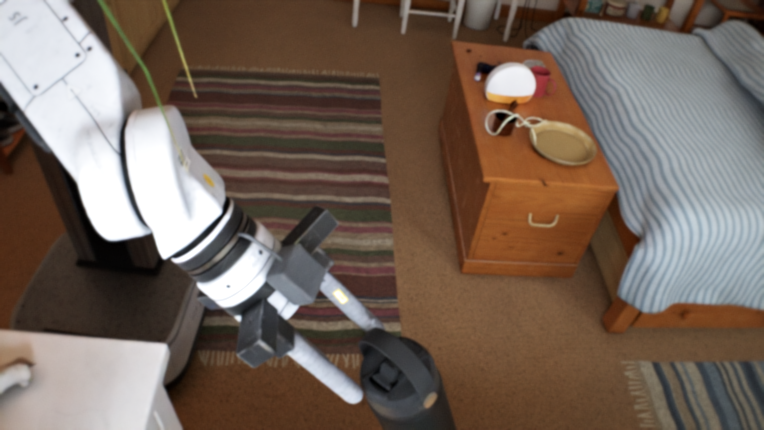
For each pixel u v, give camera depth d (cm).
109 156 32.3
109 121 33.7
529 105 205.0
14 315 138.5
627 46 232.8
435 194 234.8
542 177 173.3
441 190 237.1
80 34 34.4
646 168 174.7
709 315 186.0
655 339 190.2
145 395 59.1
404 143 258.9
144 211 33.6
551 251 197.5
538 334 187.1
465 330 185.3
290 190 226.0
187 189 35.2
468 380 171.2
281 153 242.9
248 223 39.7
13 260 183.0
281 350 39.7
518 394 169.2
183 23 328.1
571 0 370.9
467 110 198.2
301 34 330.5
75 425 55.3
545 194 177.4
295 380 164.6
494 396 167.9
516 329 187.8
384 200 227.9
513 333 186.4
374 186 233.5
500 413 163.8
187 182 35.1
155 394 60.3
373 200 227.1
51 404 56.6
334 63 307.8
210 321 175.6
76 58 34.1
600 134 202.2
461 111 222.4
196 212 36.1
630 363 181.6
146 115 34.1
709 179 165.6
